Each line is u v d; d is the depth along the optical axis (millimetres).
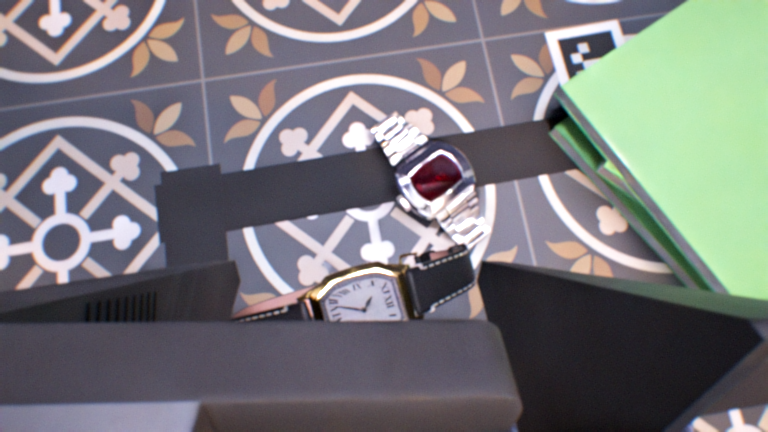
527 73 267
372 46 269
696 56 230
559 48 270
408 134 243
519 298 107
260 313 122
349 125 259
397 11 274
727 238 212
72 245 242
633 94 226
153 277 82
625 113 223
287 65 265
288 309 118
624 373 65
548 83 266
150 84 262
